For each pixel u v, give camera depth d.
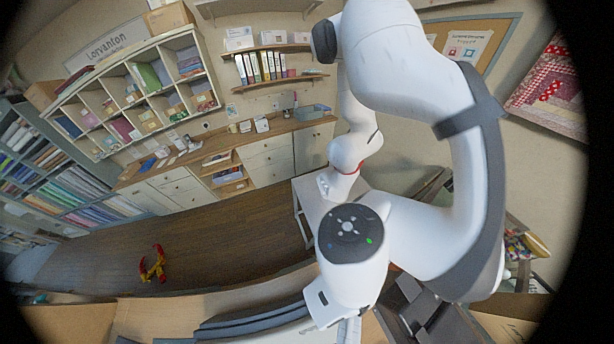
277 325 0.150
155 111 0.664
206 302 0.228
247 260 0.938
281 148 1.207
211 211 1.401
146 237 1.053
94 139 0.504
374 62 0.087
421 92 0.063
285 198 1.471
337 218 0.107
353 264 0.065
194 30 0.475
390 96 0.088
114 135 0.583
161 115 0.729
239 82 1.000
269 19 0.707
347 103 0.280
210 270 0.849
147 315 0.155
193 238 1.107
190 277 0.775
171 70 0.578
